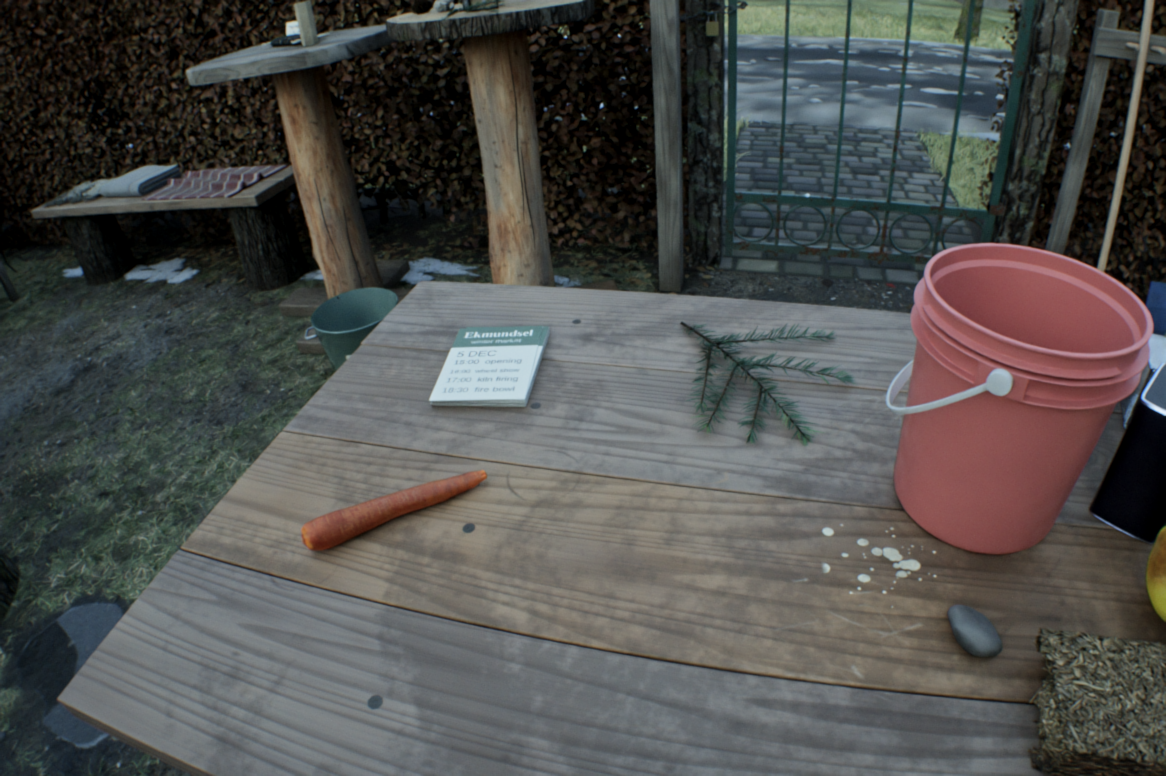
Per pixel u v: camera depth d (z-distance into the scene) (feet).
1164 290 6.053
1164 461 1.500
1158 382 1.556
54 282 10.541
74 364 7.977
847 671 1.450
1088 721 1.156
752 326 2.679
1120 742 1.107
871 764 1.265
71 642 4.426
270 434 6.447
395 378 2.546
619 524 1.878
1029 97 6.459
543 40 7.769
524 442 2.192
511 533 1.875
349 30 7.018
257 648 1.584
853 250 8.124
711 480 1.994
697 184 8.090
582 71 7.931
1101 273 1.536
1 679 4.119
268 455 2.215
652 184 8.628
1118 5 6.206
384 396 2.455
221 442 6.389
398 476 2.094
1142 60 5.232
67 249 11.944
